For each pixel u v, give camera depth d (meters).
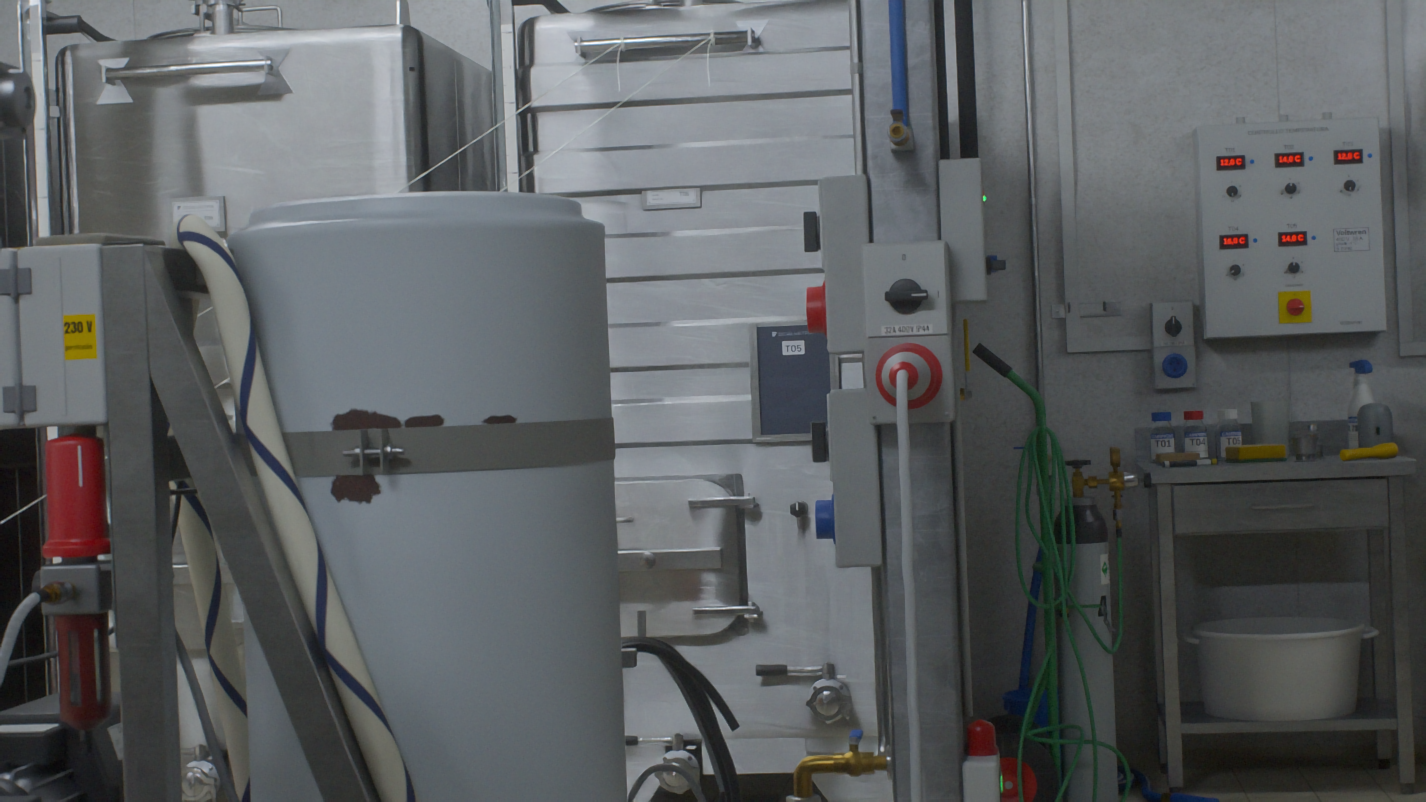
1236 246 6.744
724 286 5.374
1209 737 6.932
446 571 2.694
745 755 5.391
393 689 2.692
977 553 7.010
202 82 5.521
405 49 5.472
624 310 5.403
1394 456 6.427
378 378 2.691
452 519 2.696
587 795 2.788
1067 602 6.001
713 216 5.375
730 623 5.315
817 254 5.325
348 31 5.487
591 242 2.839
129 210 5.546
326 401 2.706
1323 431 6.804
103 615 2.700
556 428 2.761
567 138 5.415
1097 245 6.957
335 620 2.670
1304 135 6.723
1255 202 6.742
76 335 2.666
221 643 3.123
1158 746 6.835
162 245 2.940
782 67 5.330
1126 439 6.953
